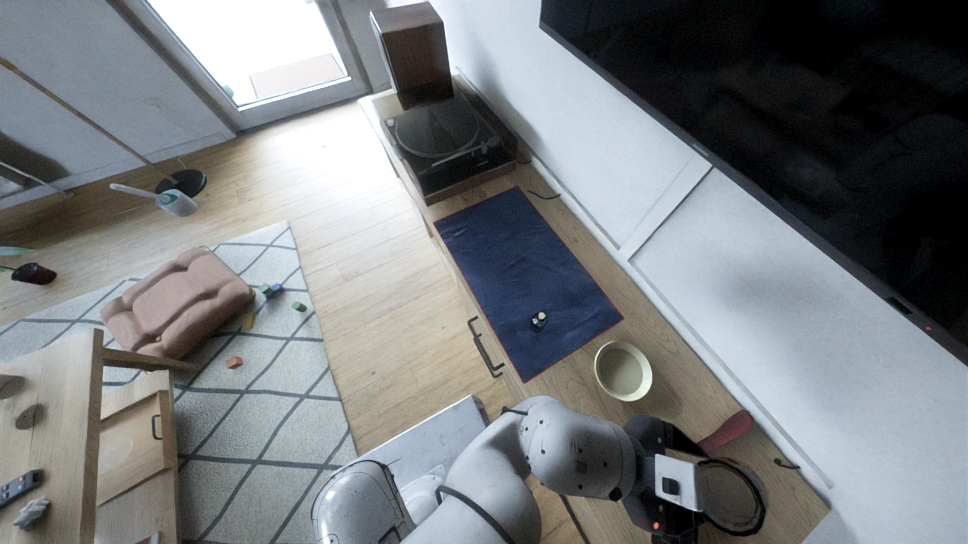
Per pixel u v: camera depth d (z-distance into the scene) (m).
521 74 0.894
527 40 0.798
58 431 0.798
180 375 1.264
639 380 0.710
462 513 0.247
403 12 0.992
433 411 1.223
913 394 0.414
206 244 1.590
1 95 1.384
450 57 1.309
